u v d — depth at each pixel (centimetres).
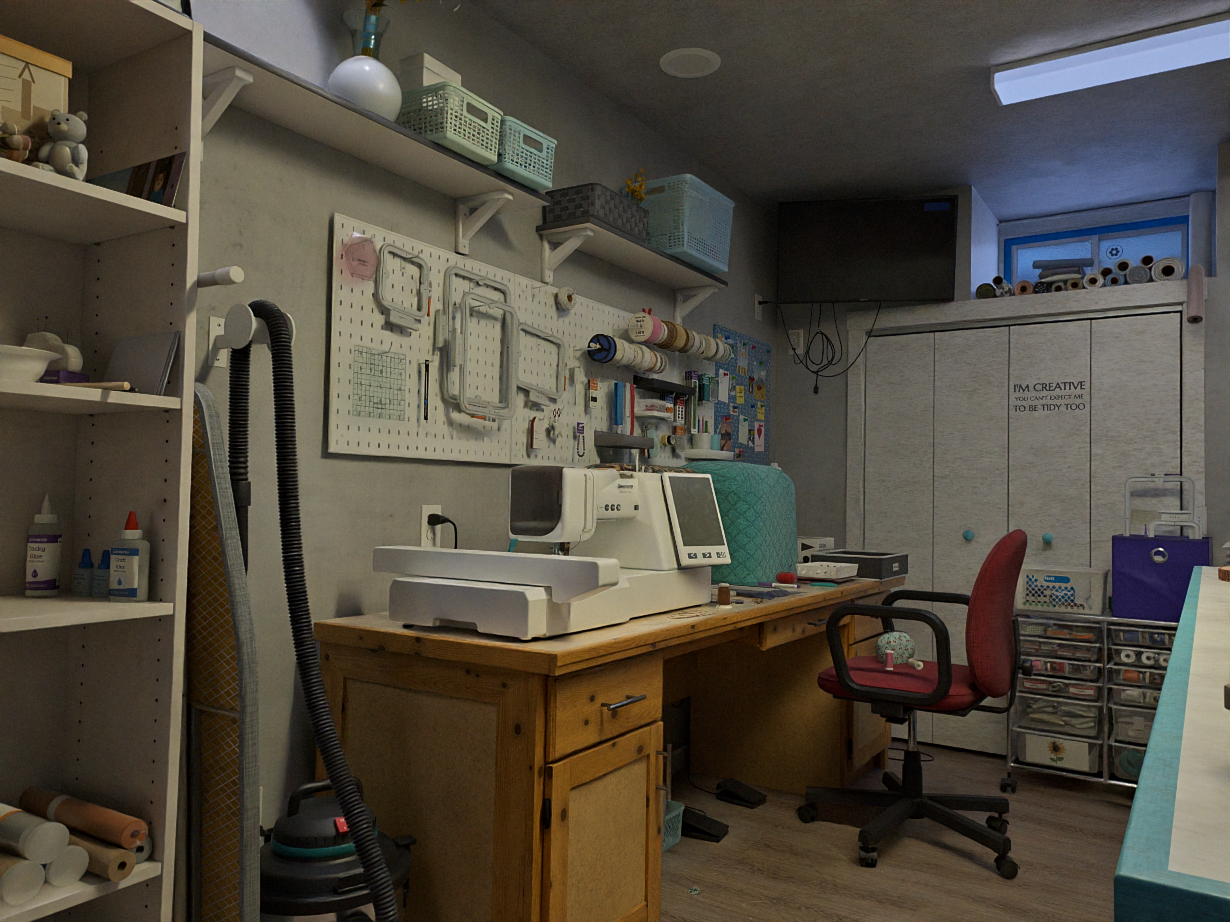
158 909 146.0
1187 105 314.9
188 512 149.0
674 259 311.9
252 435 196.4
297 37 206.8
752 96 310.6
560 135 290.7
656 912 206.7
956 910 240.1
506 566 188.9
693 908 237.1
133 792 151.0
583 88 301.6
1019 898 248.6
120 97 161.1
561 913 176.2
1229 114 322.0
